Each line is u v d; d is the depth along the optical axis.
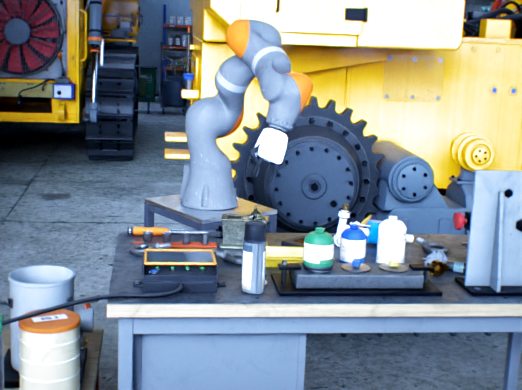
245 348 2.463
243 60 3.122
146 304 2.303
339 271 2.476
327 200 4.453
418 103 5.021
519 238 2.520
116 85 9.164
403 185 4.453
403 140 5.056
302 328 2.402
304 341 2.480
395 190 4.477
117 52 10.976
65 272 2.724
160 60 16.407
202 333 2.369
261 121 4.520
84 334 3.031
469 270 2.522
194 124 3.398
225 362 2.464
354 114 4.988
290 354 2.483
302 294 2.413
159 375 2.448
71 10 8.746
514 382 3.268
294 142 4.424
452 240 3.110
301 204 4.441
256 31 3.137
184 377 2.458
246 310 2.339
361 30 4.281
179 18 15.919
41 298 2.564
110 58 10.180
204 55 4.816
